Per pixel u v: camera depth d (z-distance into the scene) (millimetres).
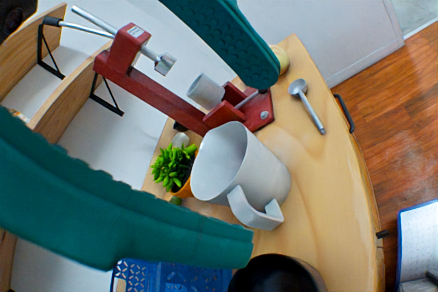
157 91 425
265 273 192
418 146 631
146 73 837
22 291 155
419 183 562
